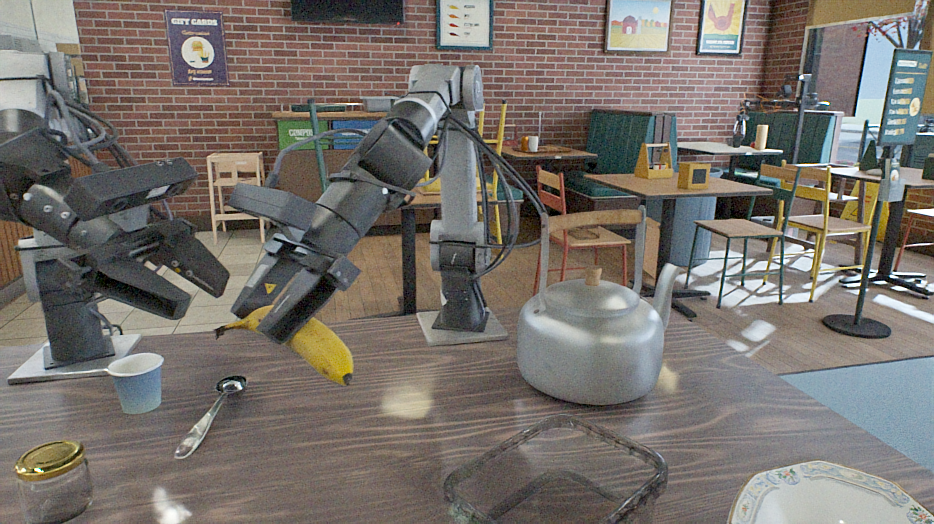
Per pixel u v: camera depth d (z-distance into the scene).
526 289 3.905
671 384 0.839
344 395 0.802
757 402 0.791
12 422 0.732
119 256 0.535
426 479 0.629
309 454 0.671
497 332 0.993
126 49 4.957
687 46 6.153
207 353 0.929
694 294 3.684
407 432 0.716
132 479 0.625
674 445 0.693
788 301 3.709
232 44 5.137
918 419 2.348
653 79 6.157
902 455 0.676
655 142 5.083
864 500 0.570
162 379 0.844
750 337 3.152
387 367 0.885
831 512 0.570
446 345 0.964
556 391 0.764
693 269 4.378
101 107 5.023
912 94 2.966
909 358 2.901
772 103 5.329
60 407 0.767
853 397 2.516
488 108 5.820
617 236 3.382
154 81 5.067
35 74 0.692
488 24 5.601
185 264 0.590
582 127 6.106
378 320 1.068
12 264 3.626
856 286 4.011
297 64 5.303
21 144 0.568
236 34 5.125
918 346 3.052
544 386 0.774
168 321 3.320
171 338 0.984
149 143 5.181
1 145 0.545
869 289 3.950
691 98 6.317
